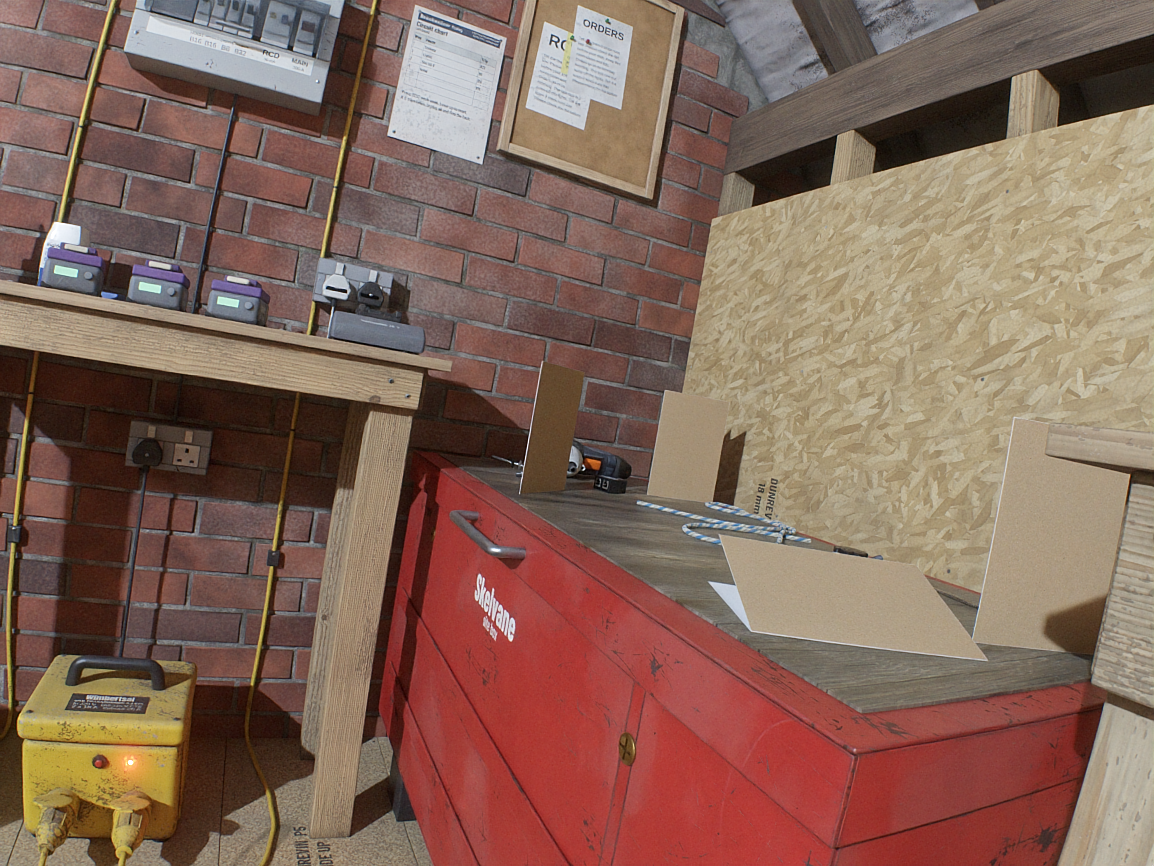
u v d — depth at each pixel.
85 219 1.174
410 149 1.421
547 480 1.123
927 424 1.094
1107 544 0.604
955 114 1.202
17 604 1.167
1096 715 0.469
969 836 0.416
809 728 0.381
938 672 0.495
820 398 1.319
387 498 1.112
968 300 1.055
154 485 1.262
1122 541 0.310
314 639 1.342
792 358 1.406
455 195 1.468
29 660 1.179
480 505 0.978
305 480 1.384
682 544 0.861
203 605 1.317
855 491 1.207
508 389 1.557
